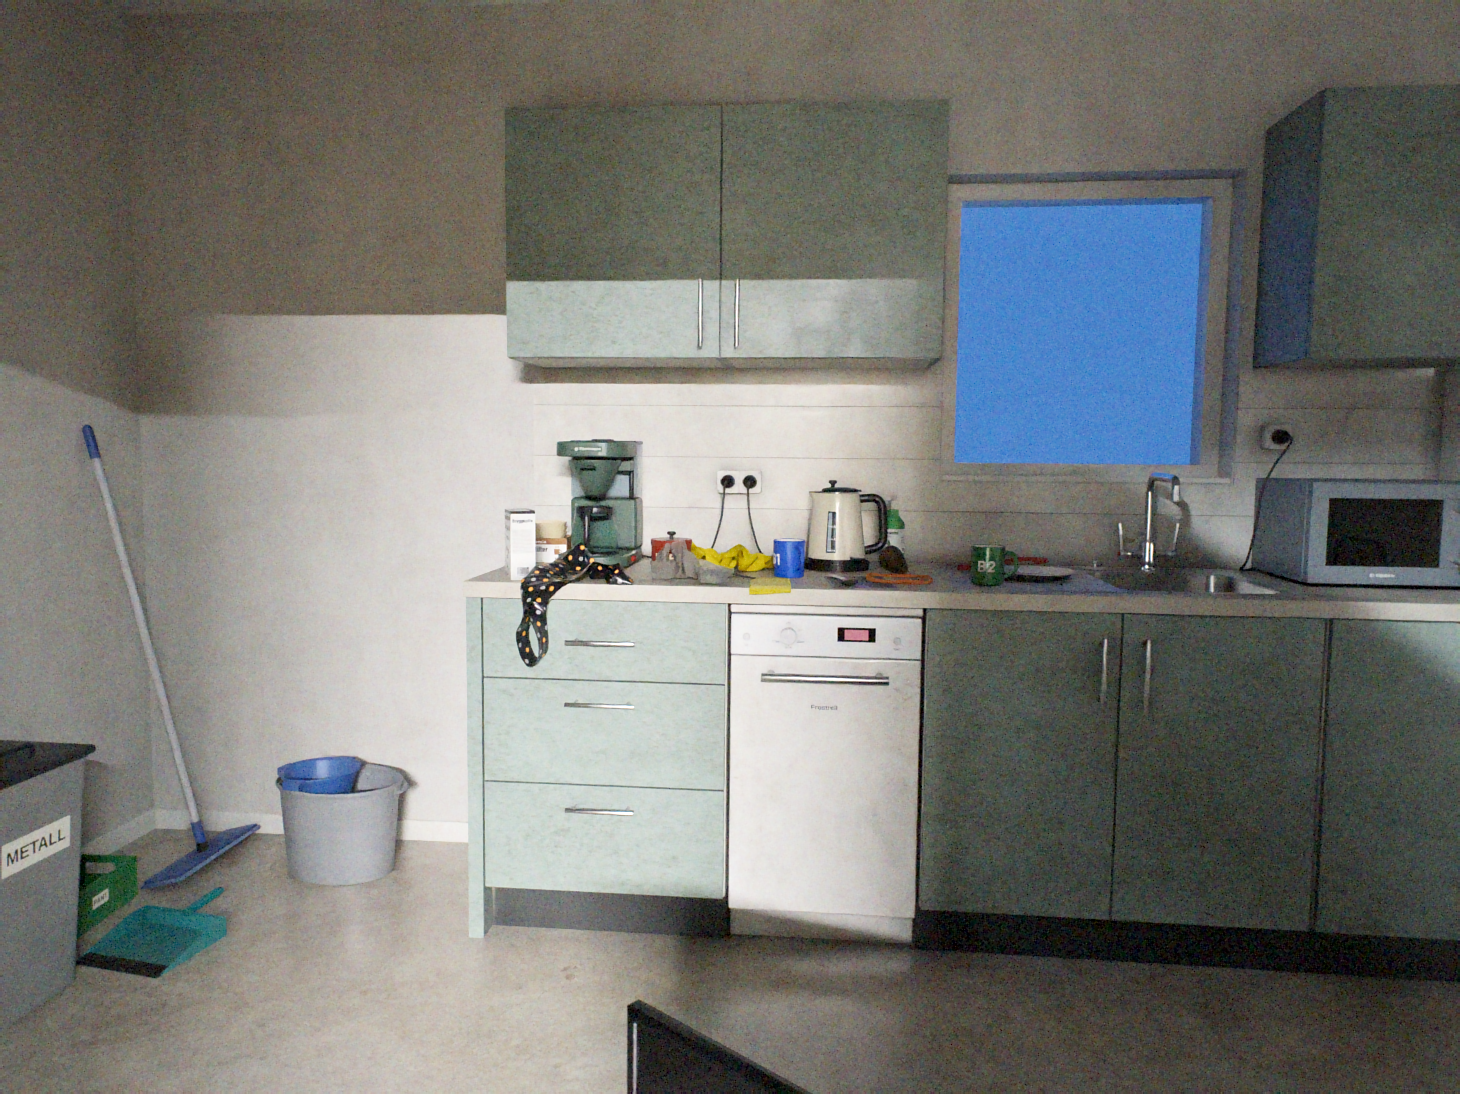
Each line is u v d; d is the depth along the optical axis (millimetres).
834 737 2429
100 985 2320
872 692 2411
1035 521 2915
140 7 3014
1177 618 2320
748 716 2446
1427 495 2426
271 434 3130
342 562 3140
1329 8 2741
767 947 2515
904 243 2576
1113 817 2371
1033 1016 2223
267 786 3224
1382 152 2450
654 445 3007
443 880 2885
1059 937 2476
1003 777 2388
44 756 2231
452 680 3135
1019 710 2372
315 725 3191
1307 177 2530
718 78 2913
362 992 2295
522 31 2958
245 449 3142
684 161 2614
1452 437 2725
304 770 3019
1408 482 2457
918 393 2919
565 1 2933
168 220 3108
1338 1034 2171
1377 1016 2243
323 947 2498
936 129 2547
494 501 3077
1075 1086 1981
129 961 2414
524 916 2608
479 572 3099
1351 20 2738
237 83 3053
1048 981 2369
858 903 2455
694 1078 1077
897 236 2577
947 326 3001
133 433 3140
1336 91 2449
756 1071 1020
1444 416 2762
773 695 2435
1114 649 2340
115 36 3039
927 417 2922
